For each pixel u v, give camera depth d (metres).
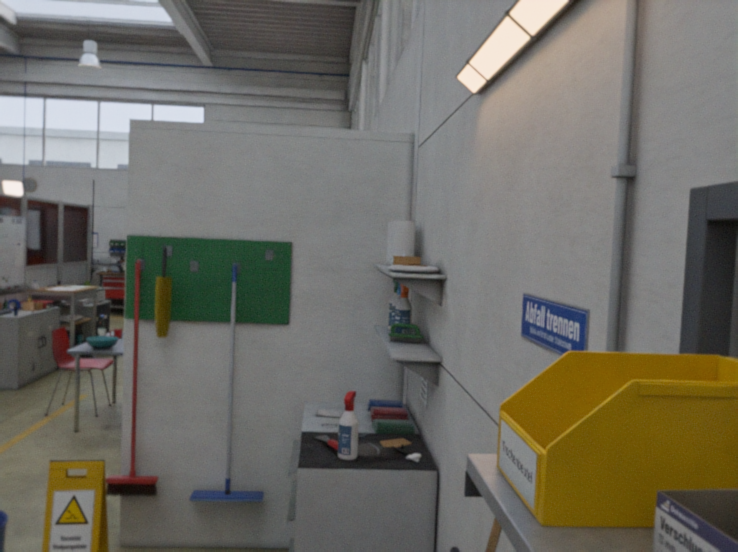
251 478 3.817
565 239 1.358
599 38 1.223
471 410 2.131
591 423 0.553
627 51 1.053
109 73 14.481
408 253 3.255
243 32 13.241
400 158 3.776
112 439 5.728
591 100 1.250
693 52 0.902
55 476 3.428
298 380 3.805
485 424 1.947
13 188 10.609
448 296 2.595
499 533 1.594
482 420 1.984
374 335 3.821
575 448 0.554
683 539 0.481
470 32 2.370
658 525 0.512
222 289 3.731
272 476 3.825
